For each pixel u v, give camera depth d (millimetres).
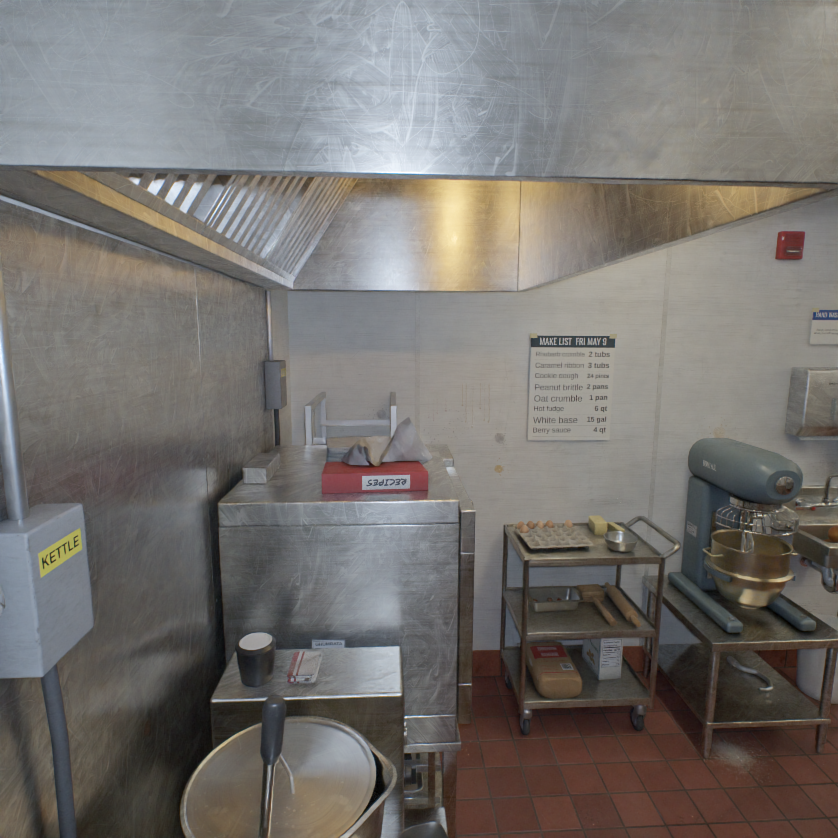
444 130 577
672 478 2908
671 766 2396
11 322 702
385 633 1544
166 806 1178
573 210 1529
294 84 562
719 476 2553
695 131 593
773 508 2412
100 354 917
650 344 2789
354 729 1191
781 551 2564
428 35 562
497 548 2911
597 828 2094
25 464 728
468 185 2133
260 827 851
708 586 2769
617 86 581
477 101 575
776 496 2337
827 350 2849
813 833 2078
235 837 934
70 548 723
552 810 2171
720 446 2635
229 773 1066
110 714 945
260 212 1371
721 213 846
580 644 2959
